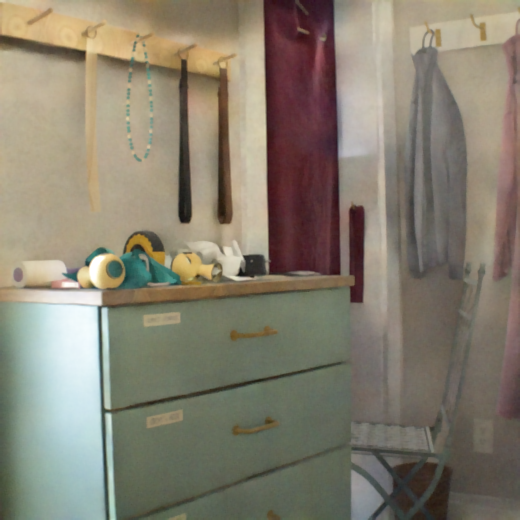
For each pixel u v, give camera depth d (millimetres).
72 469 1524
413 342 3018
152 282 1640
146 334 1542
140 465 1522
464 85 2886
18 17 1719
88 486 1499
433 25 2929
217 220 2251
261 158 2371
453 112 2842
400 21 3027
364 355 2965
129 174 2002
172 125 2119
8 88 1725
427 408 2985
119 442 1483
